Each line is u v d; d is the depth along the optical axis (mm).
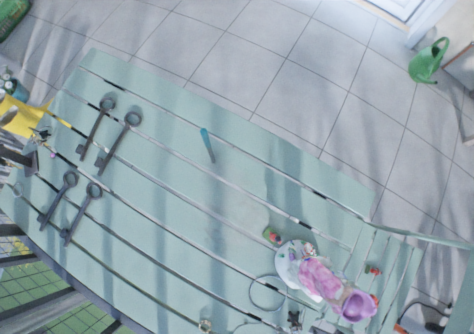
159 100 415
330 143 1200
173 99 415
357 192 391
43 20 1350
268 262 370
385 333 617
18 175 387
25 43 1314
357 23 1351
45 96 1235
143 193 386
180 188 388
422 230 1125
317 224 381
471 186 1172
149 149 399
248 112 1222
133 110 411
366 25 1351
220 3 1355
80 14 1349
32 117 948
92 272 361
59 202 380
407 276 649
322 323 1044
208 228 378
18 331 247
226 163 396
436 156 1200
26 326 265
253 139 404
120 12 1344
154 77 423
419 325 1032
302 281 269
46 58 1285
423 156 1198
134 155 397
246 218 381
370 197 390
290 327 338
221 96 1236
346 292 186
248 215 382
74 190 384
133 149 398
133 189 387
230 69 1265
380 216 1138
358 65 1289
